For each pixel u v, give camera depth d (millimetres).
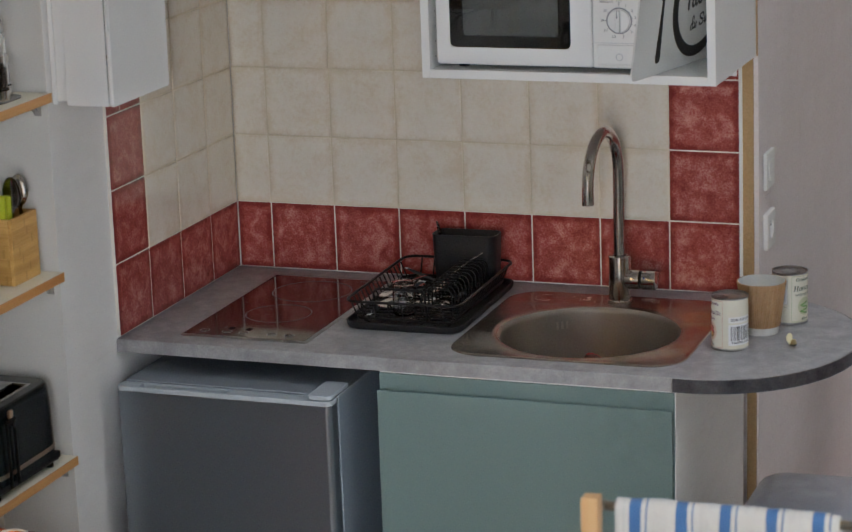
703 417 4934
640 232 5311
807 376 4705
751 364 4752
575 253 5377
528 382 4799
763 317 4926
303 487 4920
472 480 4869
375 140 5482
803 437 5851
